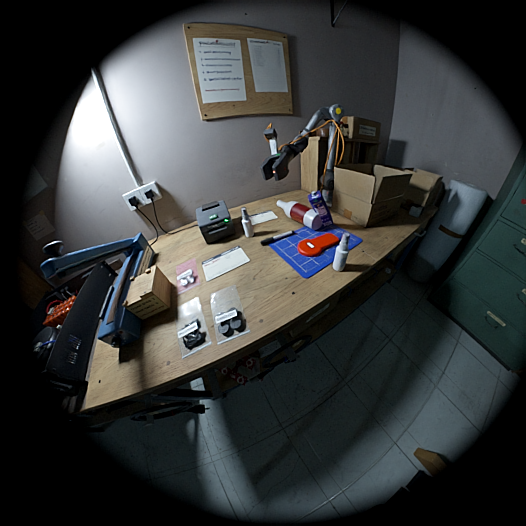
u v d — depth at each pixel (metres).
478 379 0.508
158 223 0.634
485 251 0.578
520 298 0.394
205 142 0.588
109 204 0.482
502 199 0.437
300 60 0.494
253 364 0.756
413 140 0.988
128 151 0.423
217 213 0.550
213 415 0.659
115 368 0.218
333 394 0.734
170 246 0.608
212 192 0.756
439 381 0.617
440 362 0.705
